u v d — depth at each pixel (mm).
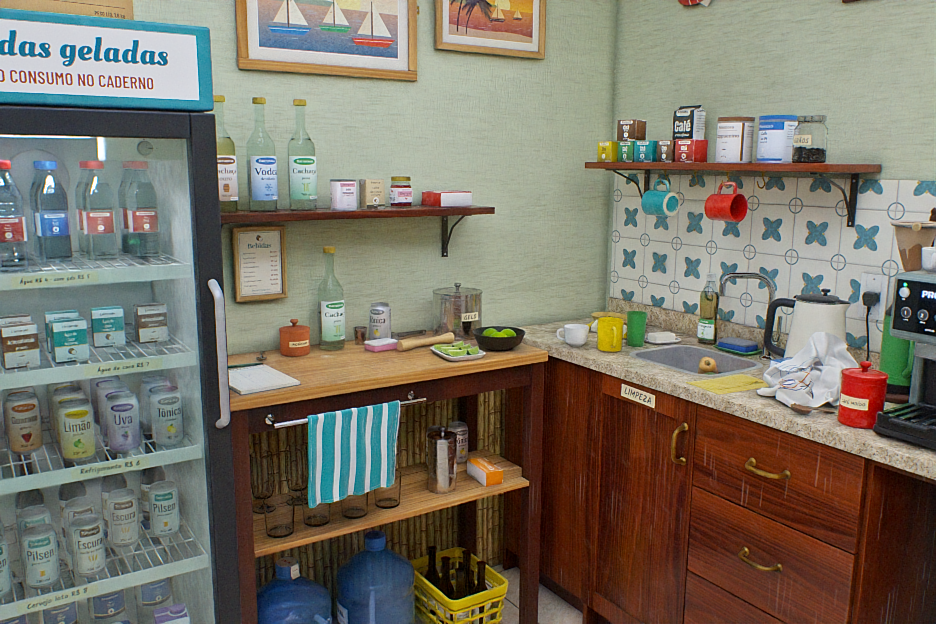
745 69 2440
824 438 1751
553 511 2655
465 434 2552
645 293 2874
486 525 2916
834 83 2203
